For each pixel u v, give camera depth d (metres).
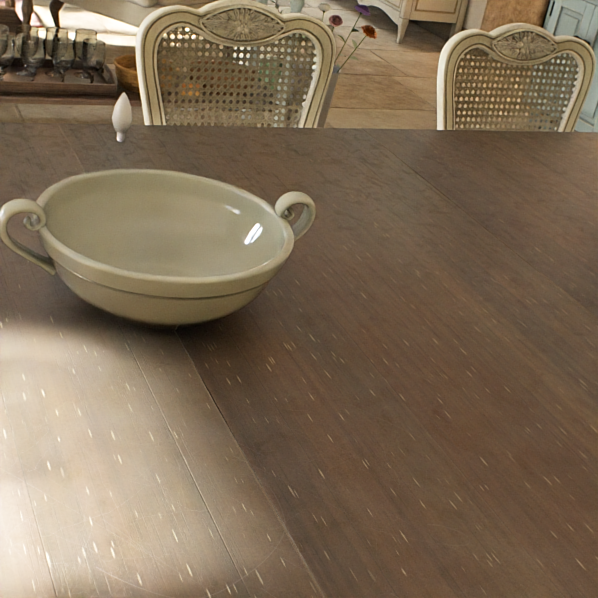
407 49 5.880
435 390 1.135
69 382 1.028
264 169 1.666
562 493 1.002
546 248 1.567
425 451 1.026
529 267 1.491
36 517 0.845
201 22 1.902
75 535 0.834
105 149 1.624
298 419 1.038
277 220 1.214
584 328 1.340
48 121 3.794
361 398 1.094
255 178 1.623
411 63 5.589
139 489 0.899
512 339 1.277
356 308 1.280
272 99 2.050
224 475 0.937
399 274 1.392
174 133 1.748
